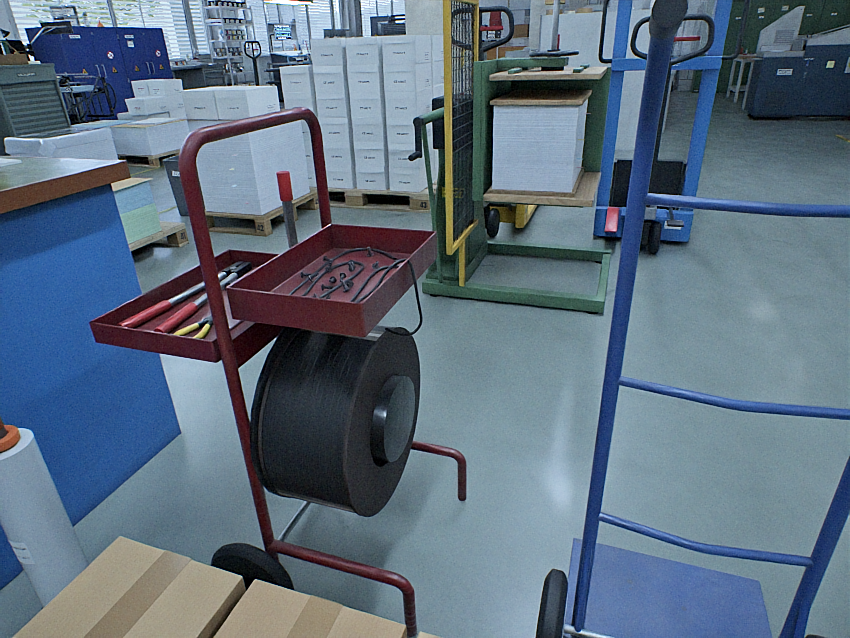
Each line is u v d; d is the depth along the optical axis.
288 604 0.728
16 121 5.230
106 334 1.050
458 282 2.700
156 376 1.683
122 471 1.602
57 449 1.397
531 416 1.836
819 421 1.764
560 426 1.783
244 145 3.502
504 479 1.576
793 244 3.227
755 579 1.263
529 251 3.157
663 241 3.348
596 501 0.974
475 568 1.313
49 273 1.322
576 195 2.428
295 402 1.049
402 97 3.802
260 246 3.512
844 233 3.370
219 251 3.450
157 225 3.390
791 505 1.456
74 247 1.376
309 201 4.235
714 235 3.416
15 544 1.098
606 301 2.615
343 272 1.096
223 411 1.918
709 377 2.009
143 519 1.486
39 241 1.290
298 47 13.456
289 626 0.700
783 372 2.023
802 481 1.532
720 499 1.483
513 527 1.420
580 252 3.063
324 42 3.816
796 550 1.330
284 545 1.178
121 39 8.013
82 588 0.760
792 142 6.152
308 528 1.439
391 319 2.518
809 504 1.457
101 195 1.430
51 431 1.376
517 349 2.236
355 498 1.069
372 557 1.351
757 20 10.785
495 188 2.511
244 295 0.928
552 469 1.607
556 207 4.100
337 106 3.987
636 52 2.682
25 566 1.128
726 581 1.254
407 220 3.924
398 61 3.712
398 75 3.752
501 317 2.500
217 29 11.398
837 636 1.139
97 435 1.506
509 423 1.806
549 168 2.396
